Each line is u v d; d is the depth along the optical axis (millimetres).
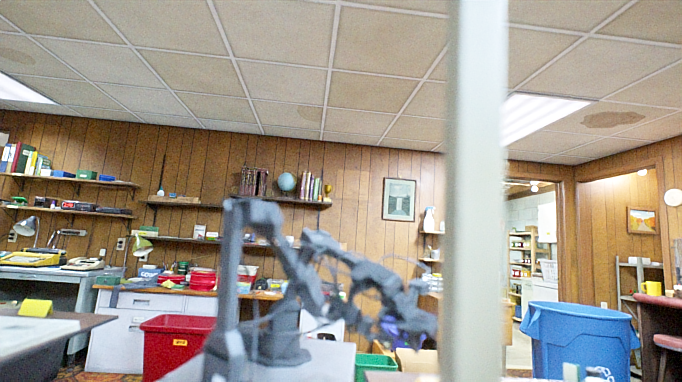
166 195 3449
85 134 3476
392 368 2410
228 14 1710
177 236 3396
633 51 1753
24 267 2696
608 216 3812
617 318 2204
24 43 2142
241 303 3349
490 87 392
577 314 2253
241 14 1702
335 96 2560
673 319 2475
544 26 1618
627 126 2691
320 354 1161
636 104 2315
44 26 1940
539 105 2423
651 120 2546
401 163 3707
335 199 3586
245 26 1796
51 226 3314
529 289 5245
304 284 815
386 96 2493
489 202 371
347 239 3532
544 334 2404
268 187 3547
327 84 2373
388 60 2015
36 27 1956
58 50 2197
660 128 2682
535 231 5715
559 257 3754
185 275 3275
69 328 1164
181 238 3115
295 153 3626
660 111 2392
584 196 3773
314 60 2078
